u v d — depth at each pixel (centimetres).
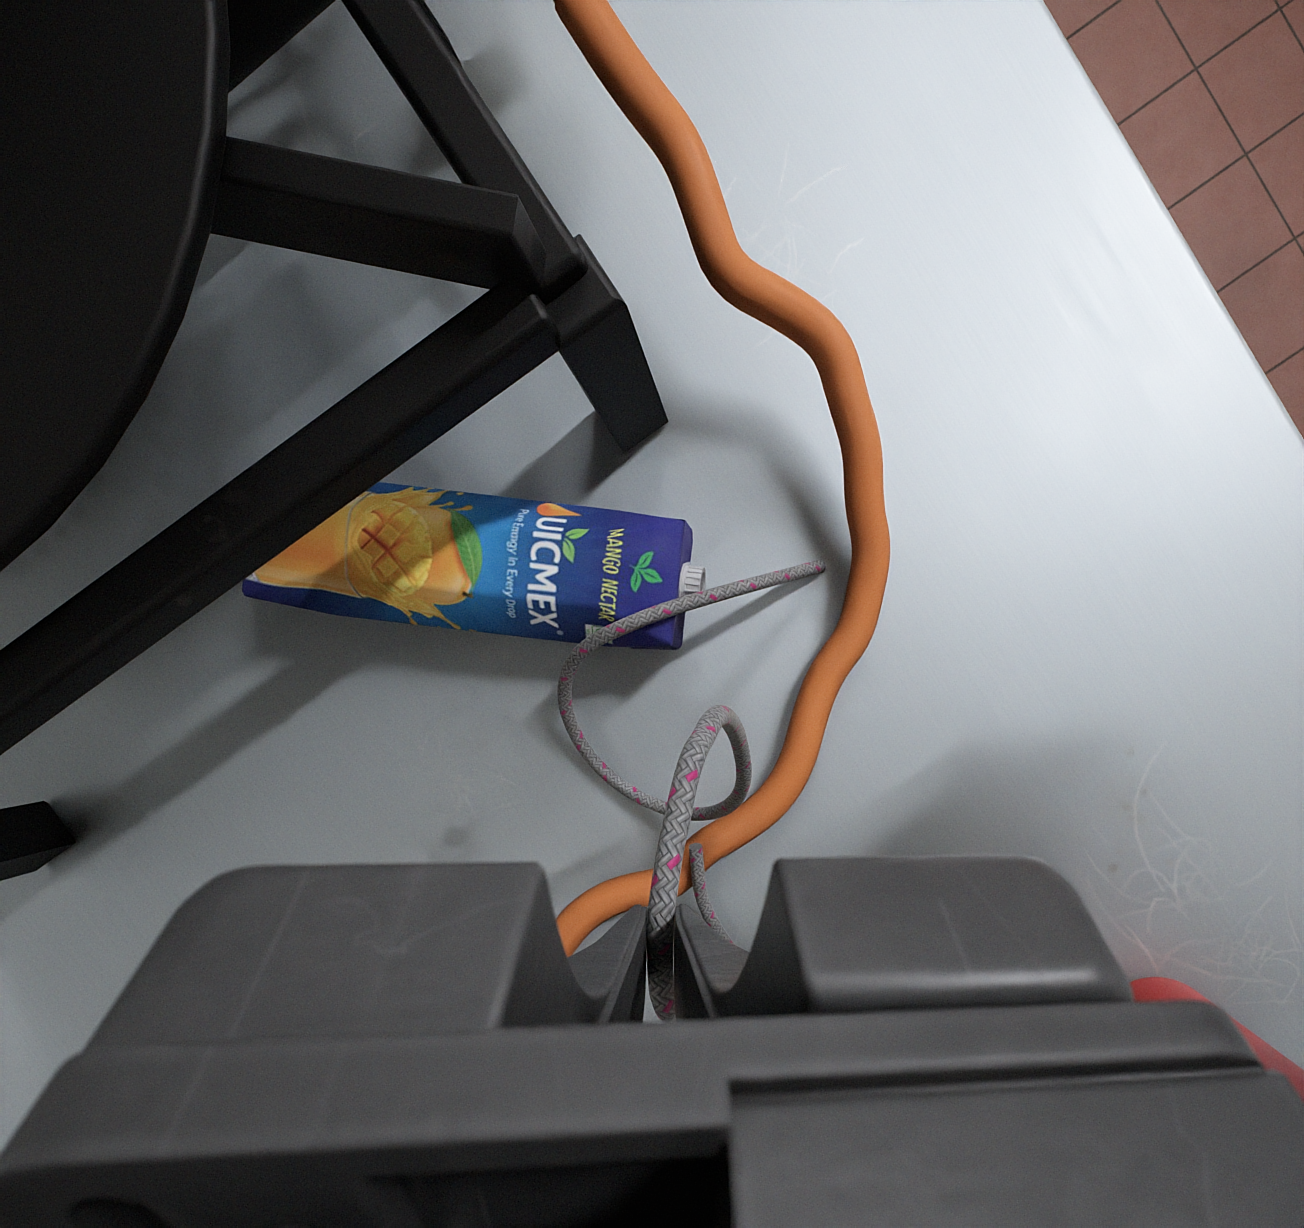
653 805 29.6
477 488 29.7
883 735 30.3
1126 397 29.0
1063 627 29.8
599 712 30.4
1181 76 111.5
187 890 31.2
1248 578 29.5
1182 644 29.8
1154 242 28.5
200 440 29.7
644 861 30.8
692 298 29.0
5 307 16.0
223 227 18.8
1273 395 29.0
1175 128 112.1
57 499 16.4
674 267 28.9
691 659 30.1
